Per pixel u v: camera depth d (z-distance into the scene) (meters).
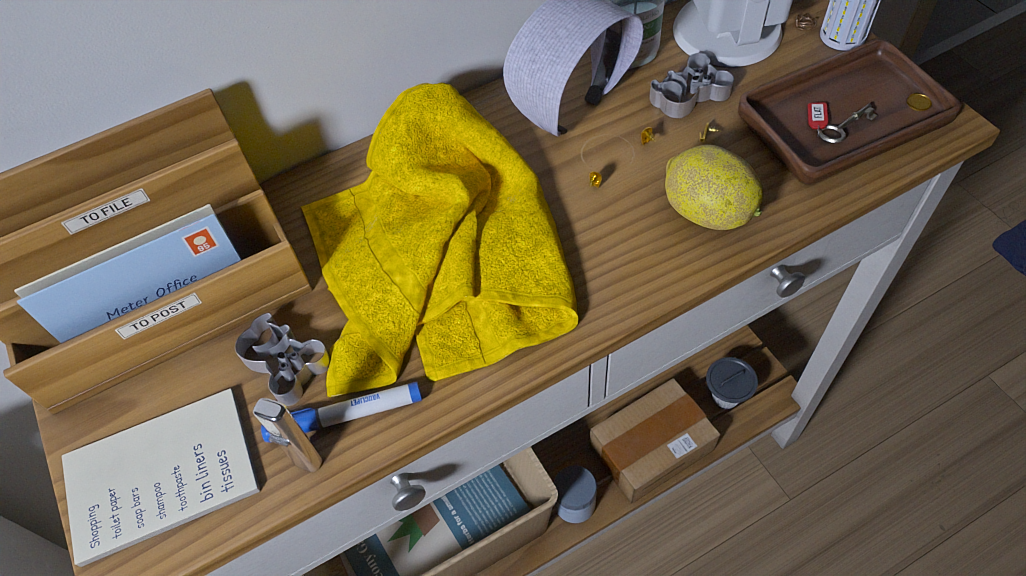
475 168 0.797
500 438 0.786
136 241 0.653
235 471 0.659
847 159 0.780
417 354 0.718
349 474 0.660
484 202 0.788
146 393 0.715
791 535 1.410
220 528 0.642
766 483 1.464
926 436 1.492
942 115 0.801
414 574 1.233
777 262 0.771
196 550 0.634
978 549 1.376
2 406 0.900
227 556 0.639
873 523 1.412
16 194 0.682
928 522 1.406
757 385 1.309
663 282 0.743
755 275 0.811
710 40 0.904
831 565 1.378
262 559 0.714
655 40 0.880
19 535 1.011
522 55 0.761
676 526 1.432
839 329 1.153
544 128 0.823
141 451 0.674
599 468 1.324
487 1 0.828
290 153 0.843
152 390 0.716
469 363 0.705
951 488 1.436
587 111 0.870
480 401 0.688
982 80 1.981
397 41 0.807
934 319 1.625
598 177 0.793
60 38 0.639
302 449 0.625
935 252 1.714
